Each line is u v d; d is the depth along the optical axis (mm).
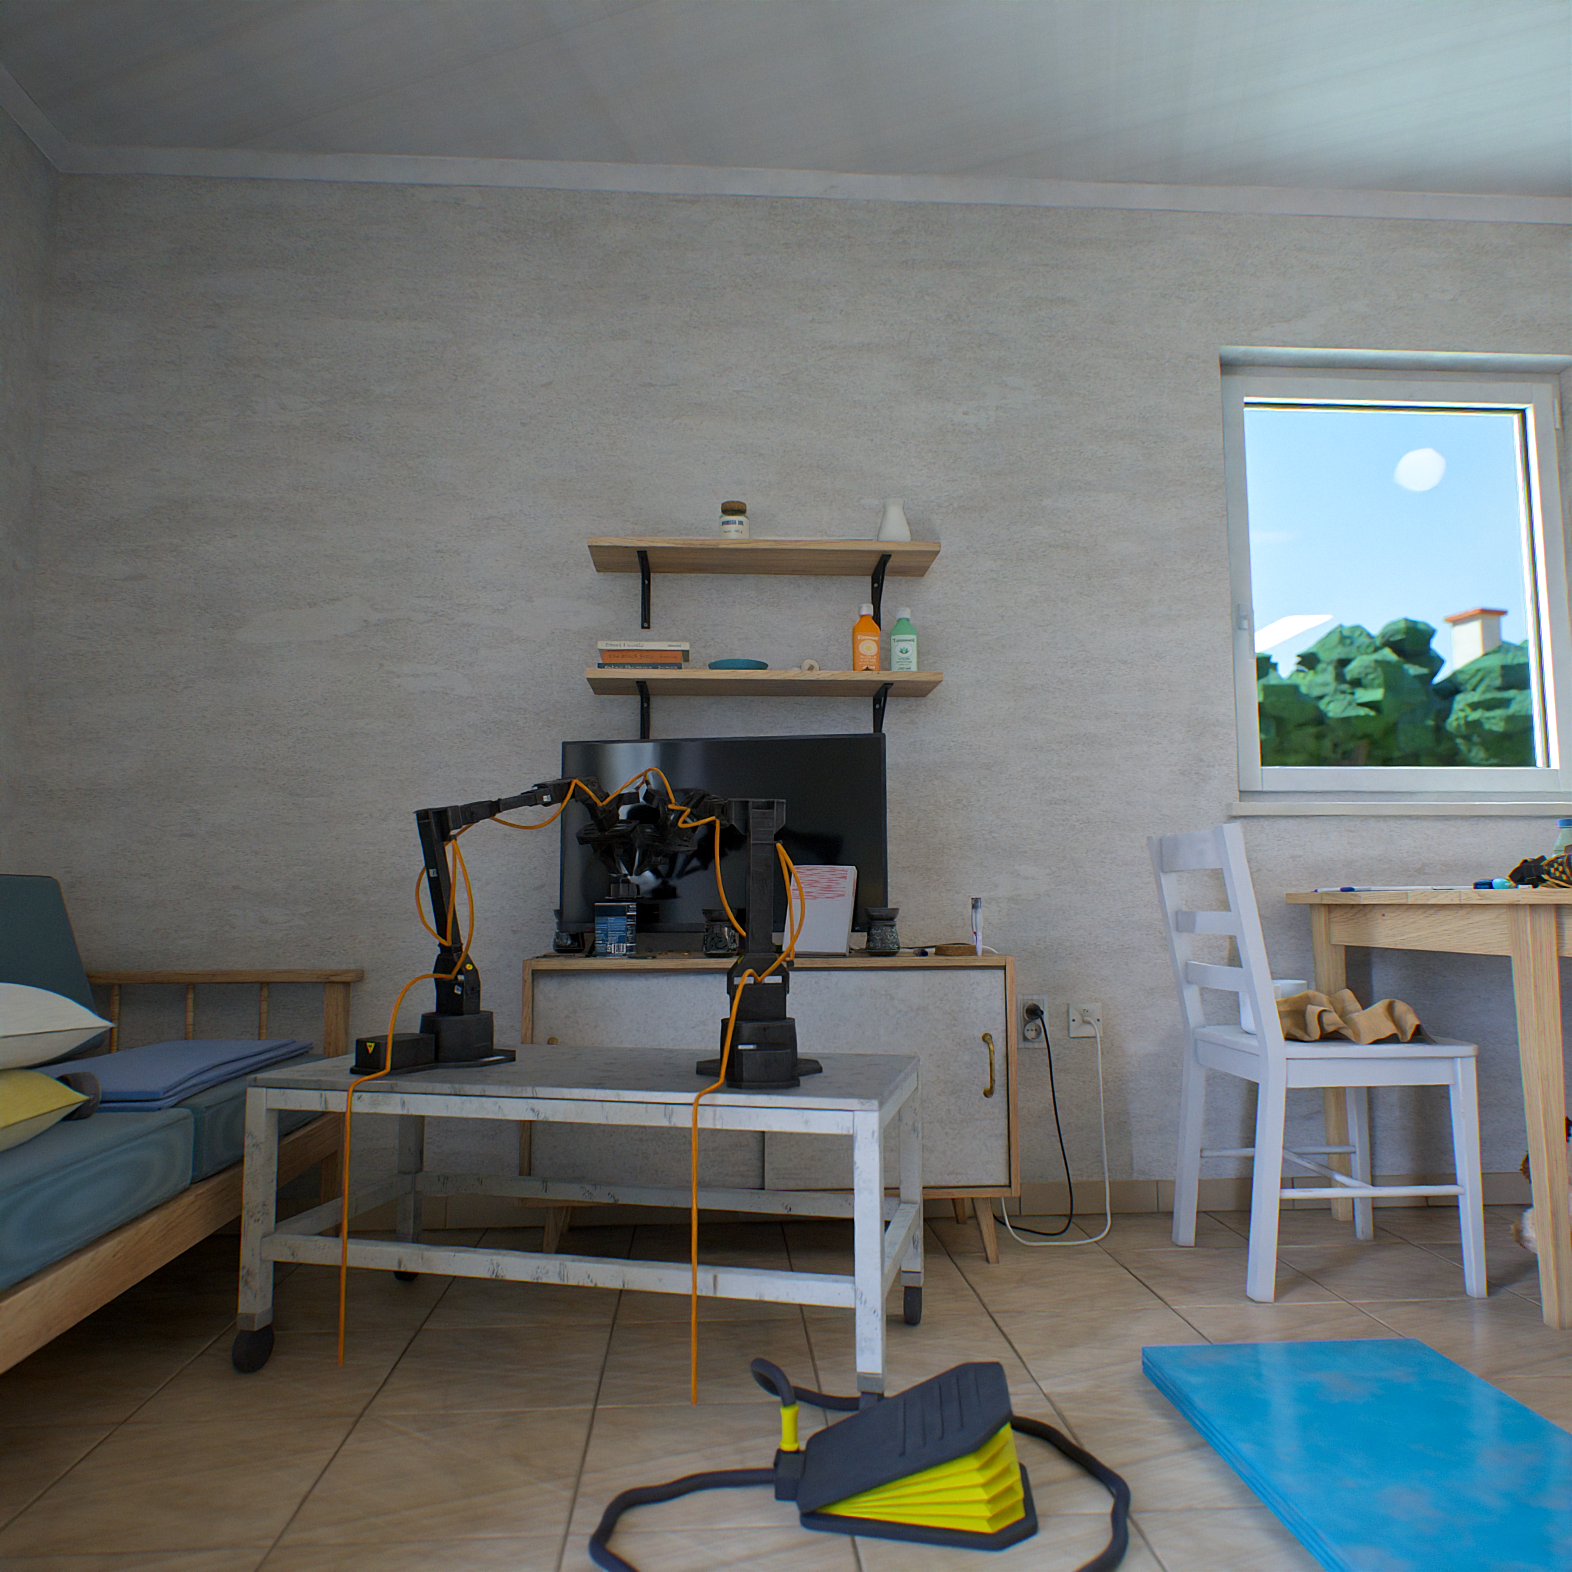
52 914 2403
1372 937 2480
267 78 2500
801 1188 2265
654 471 2769
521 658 2704
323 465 2719
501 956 2634
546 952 2642
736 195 2849
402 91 2542
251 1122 1816
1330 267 2937
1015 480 2826
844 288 2846
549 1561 1266
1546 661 2971
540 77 2501
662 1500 1389
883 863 2426
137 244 2741
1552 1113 1963
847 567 2702
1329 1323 1966
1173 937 2469
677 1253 2378
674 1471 1465
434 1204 2564
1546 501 2997
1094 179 2864
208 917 2601
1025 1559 1266
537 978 2289
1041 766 2760
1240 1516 1352
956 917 2711
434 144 2720
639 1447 1530
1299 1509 1296
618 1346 1880
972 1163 2291
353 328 2756
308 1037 2590
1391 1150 2724
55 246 2727
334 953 2611
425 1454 1514
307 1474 1462
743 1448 1526
